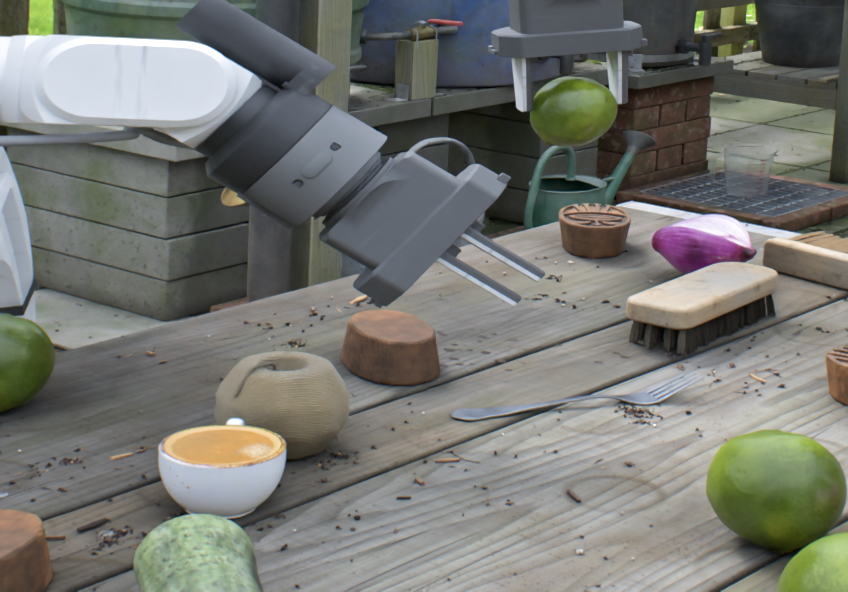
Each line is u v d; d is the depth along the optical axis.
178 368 1.308
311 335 1.391
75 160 3.669
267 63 1.188
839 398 1.279
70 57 1.130
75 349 1.342
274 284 3.158
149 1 3.550
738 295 1.418
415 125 4.023
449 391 1.278
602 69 4.415
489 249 1.196
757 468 1.022
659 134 4.742
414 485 1.113
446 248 1.179
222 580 0.885
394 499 1.091
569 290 1.530
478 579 0.990
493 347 1.376
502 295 1.197
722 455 1.042
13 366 1.189
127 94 1.132
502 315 1.456
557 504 1.092
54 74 1.127
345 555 1.014
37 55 1.135
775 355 1.380
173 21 3.552
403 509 1.077
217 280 3.659
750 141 5.479
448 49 4.067
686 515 1.082
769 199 4.597
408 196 1.182
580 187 4.082
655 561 1.019
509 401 1.262
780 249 1.598
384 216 1.178
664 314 1.366
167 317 3.577
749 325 1.451
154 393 1.256
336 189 1.158
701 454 1.178
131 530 1.035
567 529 1.057
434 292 1.512
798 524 1.015
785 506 1.013
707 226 1.587
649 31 4.679
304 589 0.972
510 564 1.009
